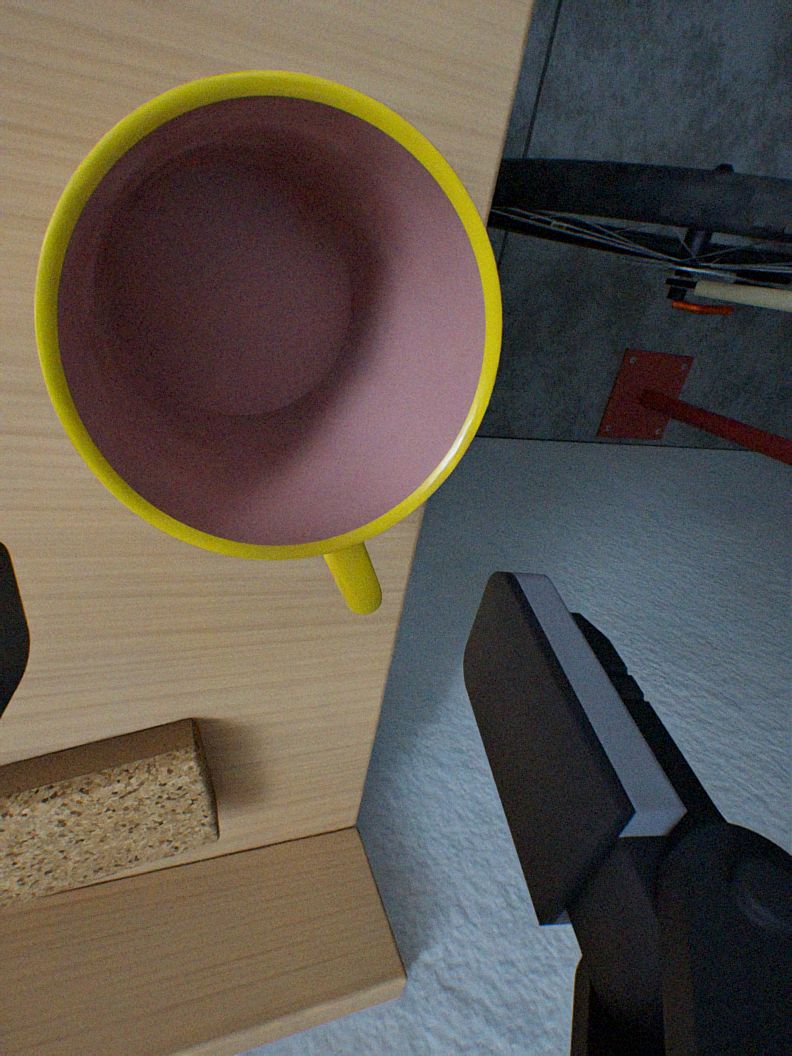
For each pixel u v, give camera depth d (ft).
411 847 1.241
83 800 0.774
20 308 0.556
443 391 0.439
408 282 0.467
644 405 4.603
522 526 2.926
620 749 0.176
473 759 1.491
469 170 0.631
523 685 0.221
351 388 0.587
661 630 2.227
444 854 1.239
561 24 3.153
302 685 0.935
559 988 1.040
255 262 0.567
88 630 0.754
